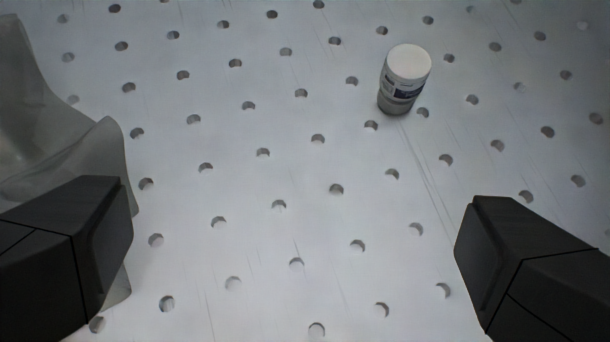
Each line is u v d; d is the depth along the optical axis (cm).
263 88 42.7
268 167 39.1
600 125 41.8
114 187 9.6
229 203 37.6
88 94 41.9
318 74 43.5
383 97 40.6
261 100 42.1
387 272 35.4
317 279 35.1
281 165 39.2
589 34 46.5
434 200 38.2
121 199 9.8
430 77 43.7
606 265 8.2
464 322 34.0
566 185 39.1
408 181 38.9
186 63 43.7
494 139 40.9
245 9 46.9
